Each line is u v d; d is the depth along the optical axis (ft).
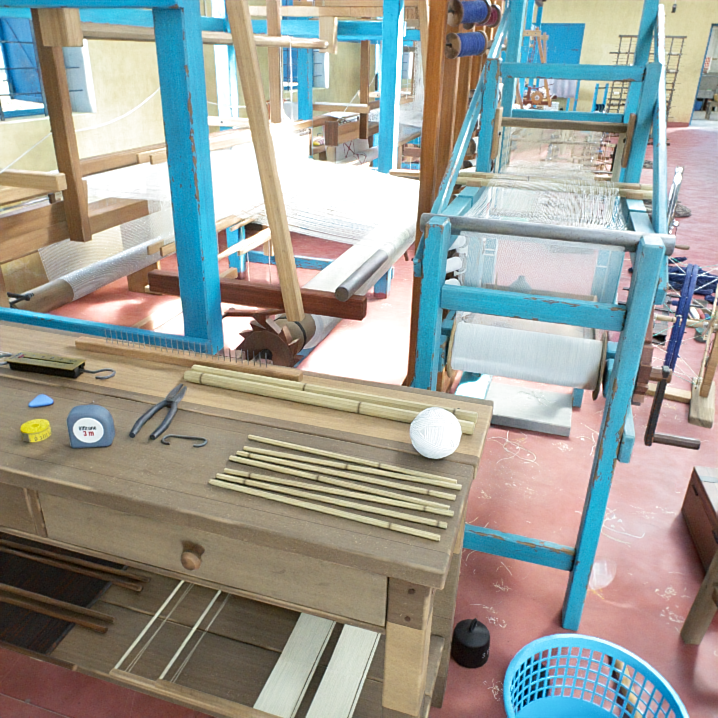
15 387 3.869
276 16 10.505
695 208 21.027
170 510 2.894
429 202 5.944
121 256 9.224
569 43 47.349
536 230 4.477
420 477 3.096
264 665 4.155
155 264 12.169
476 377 9.060
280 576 2.988
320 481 3.083
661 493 7.109
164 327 11.016
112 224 7.452
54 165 11.377
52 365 3.967
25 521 3.399
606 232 4.368
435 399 3.857
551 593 5.742
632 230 4.723
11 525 3.449
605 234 4.363
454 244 6.333
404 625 2.858
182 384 3.874
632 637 5.325
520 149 6.477
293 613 4.545
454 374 9.274
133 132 13.284
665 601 5.688
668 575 5.977
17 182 6.382
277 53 10.735
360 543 2.707
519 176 6.153
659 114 5.469
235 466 3.187
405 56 33.755
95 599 4.580
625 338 4.274
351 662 4.107
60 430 3.448
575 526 6.573
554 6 46.661
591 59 47.284
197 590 4.717
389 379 9.450
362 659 4.126
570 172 6.586
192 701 3.884
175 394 3.776
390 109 11.113
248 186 8.440
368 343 10.607
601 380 4.968
